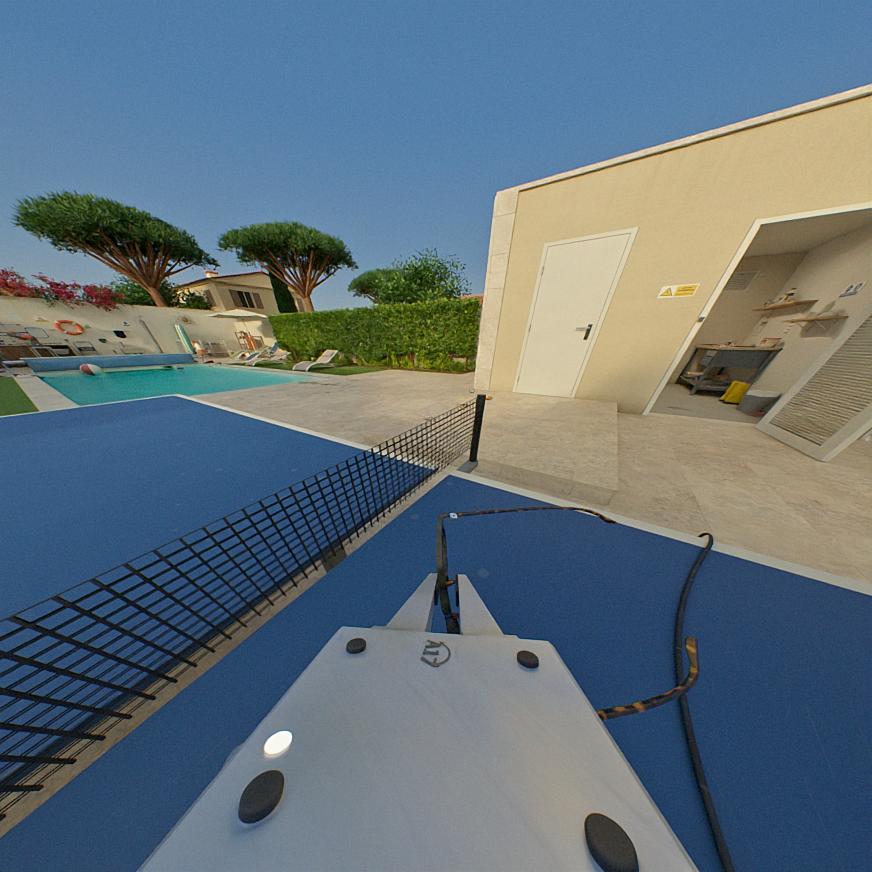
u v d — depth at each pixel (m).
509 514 0.347
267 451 0.545
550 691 0.062
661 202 2.111
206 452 0.541
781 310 3.659
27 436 0.633
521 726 0.053
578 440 1.904
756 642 0.200
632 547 0.292
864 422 1.641
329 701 0.058
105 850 0.119
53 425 0.714
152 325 10.503
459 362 6.793
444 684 0.064
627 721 0.159
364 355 8.320
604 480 1.365
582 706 0.058
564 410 2.705
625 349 2.730
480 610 0.125
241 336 12.309
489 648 0.079
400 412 3.089
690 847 0.120
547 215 2.499
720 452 1.984
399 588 0.244
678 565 0.269
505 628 0.210
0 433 0.654
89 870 0.115
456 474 0.450
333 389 4.523
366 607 0.227
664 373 2.668
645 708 0.123
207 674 0.182
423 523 0.331
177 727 0.157
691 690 0.173
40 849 0.120
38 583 0.250
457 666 0.071
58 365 7.234
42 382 5.344
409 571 0.262
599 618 0.218
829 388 1.965
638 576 0.256
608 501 1.343
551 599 0.234
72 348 9.137
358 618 0.218
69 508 0.362
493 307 3.144
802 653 0.193
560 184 2.348
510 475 1.574
